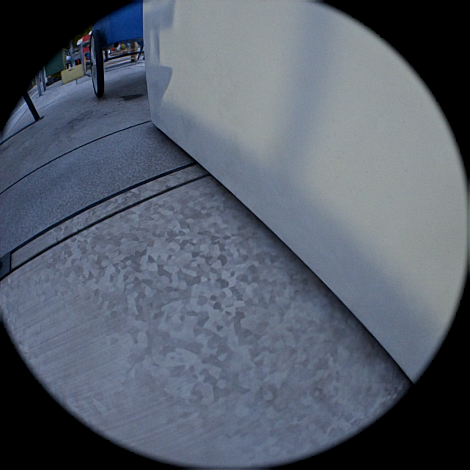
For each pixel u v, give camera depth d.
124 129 0.682
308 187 0.264
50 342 0.228
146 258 0.359
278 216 0.343
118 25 0.554
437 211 0.126
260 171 0.329
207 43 0.262
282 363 0.262
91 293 0.303
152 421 0.188
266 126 0.272
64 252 0.344
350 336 0.286
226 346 0.277
